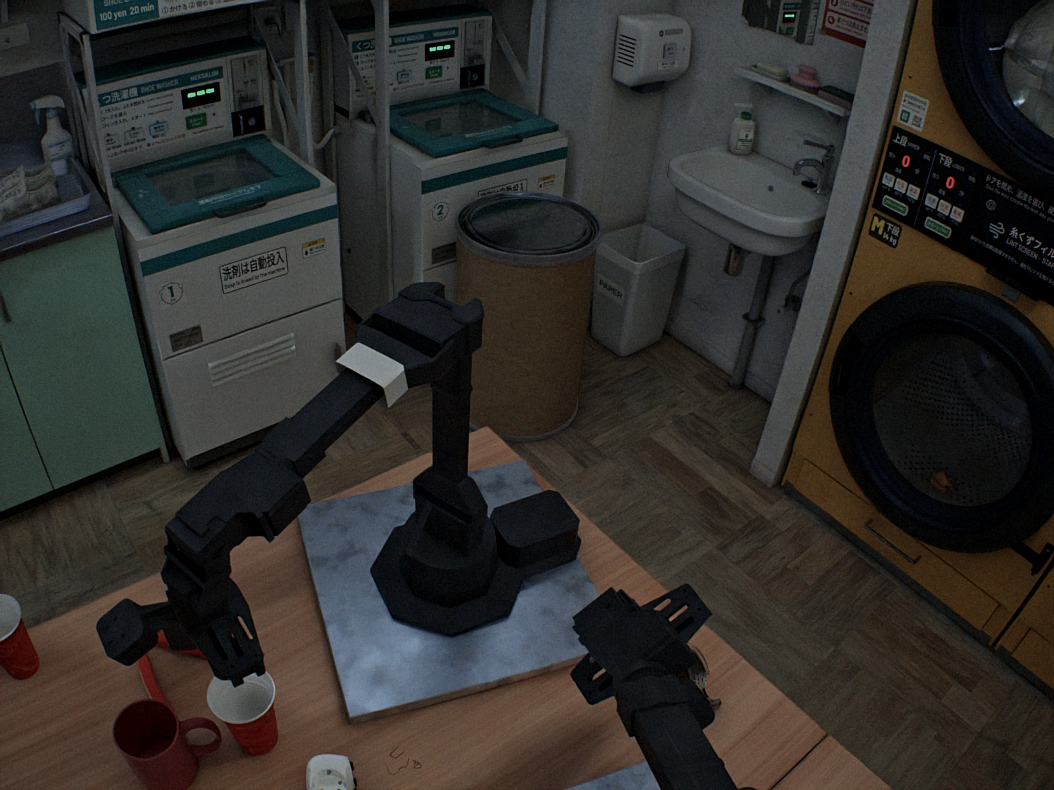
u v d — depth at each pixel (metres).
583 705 0.976
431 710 0.961
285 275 2.172
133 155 2.133
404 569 1.082
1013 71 1.502
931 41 1.539
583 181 2.666
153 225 1.856
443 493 1.003
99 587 1.979
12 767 0.822
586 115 2.533
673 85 2.631
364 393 0.754
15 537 2.080
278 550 1.152
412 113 2.570
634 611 0.677
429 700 0.958
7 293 1.778
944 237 1.686
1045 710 1.747
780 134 2.356
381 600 1.072
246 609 0.730
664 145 2.766
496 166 2.438
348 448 2.483
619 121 2.621
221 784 0.853
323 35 2.451
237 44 2.223
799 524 2.305
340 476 2.384
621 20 2.353
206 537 0.644
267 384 2.324
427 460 1.324
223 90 2.205
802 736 0.937
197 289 2.019
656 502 2.362
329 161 2.717
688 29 2.400
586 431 2.603
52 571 2.001
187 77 2.113
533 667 0.999
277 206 2.045
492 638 1.032
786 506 2.364
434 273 2.512
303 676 0.987
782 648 1.951
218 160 2.262
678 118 2.669
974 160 1.562
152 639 0.664
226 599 0.710
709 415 2.697
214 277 2.034
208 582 0.653
